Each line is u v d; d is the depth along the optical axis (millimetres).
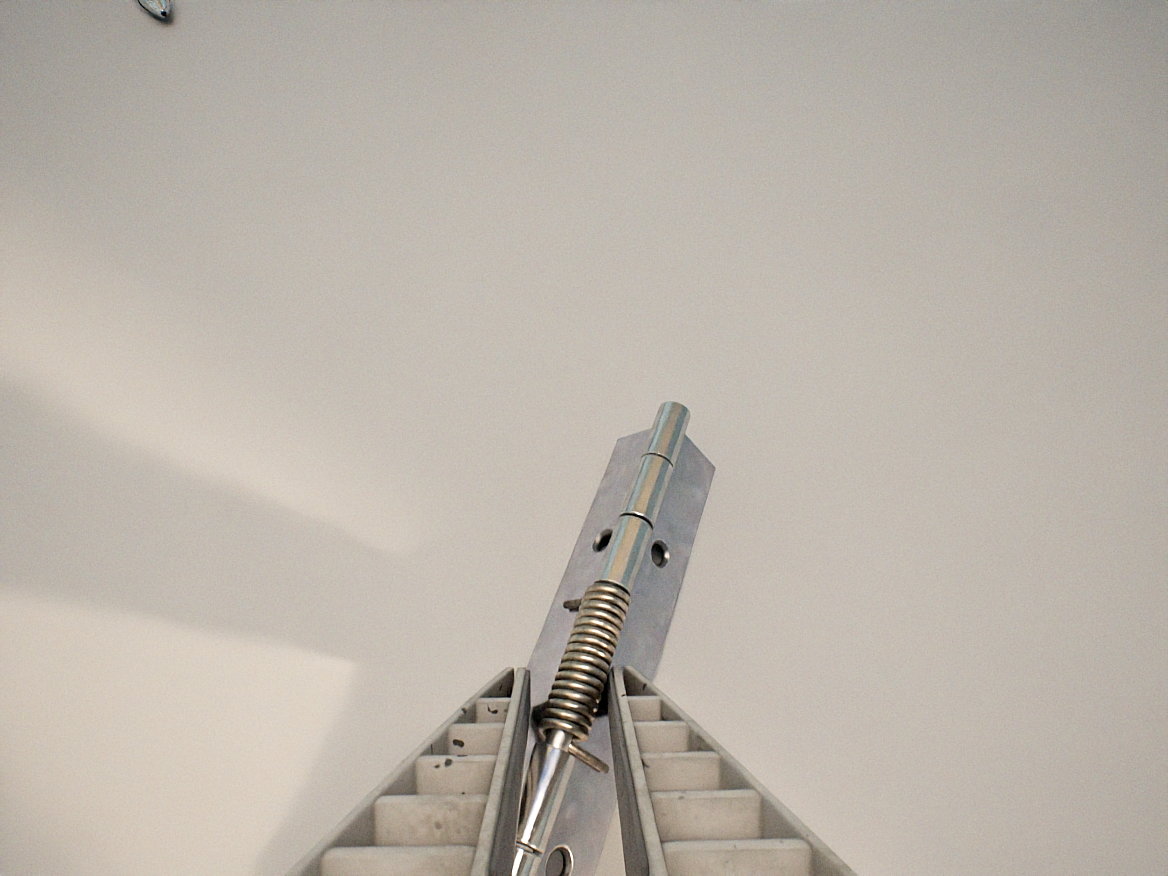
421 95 328
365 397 230
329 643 185
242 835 160
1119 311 267
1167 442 233
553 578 198
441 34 359
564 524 207
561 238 276
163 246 265
